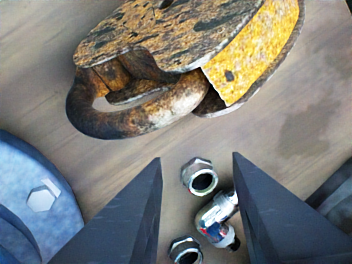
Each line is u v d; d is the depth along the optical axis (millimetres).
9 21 283
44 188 309
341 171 385
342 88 359
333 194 381
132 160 339
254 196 161
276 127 358
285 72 341
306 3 324
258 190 164
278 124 357
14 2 279
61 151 323
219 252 393
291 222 148
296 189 386
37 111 309
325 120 366
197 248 370
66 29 293
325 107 362
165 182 353
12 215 304
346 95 362
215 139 349
